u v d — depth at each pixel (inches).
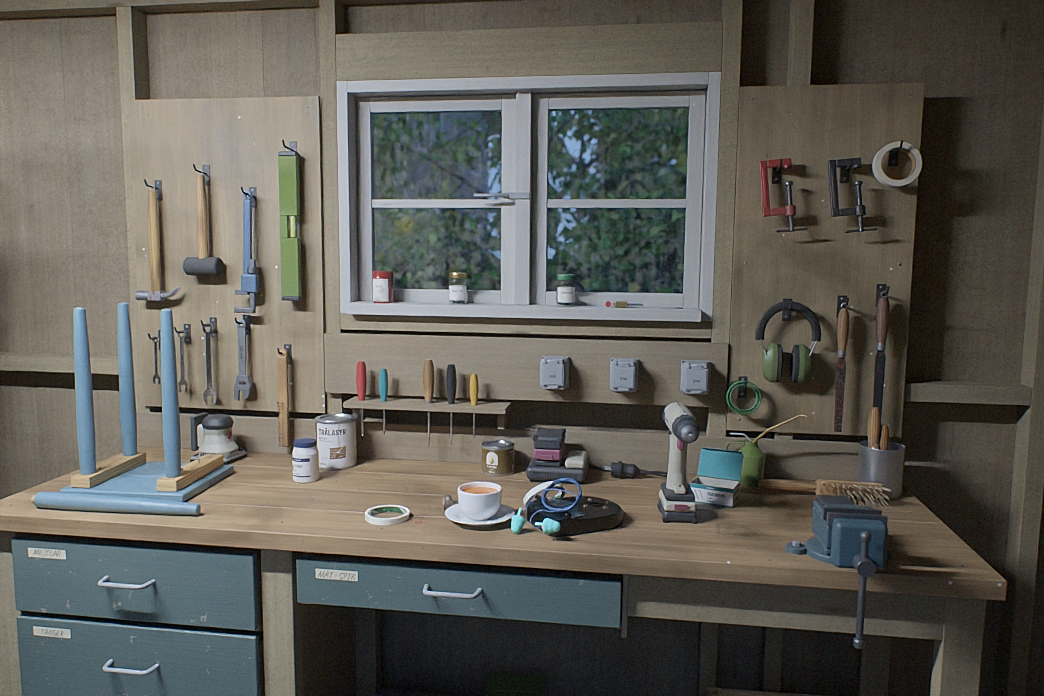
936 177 79.48
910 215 77.23
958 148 78.87
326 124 85.65
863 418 80.06
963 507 82.68
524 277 85.50
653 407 86.47
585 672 91.11
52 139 93.78
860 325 79.10
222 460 81.44
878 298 78.47
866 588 58.37
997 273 79.63
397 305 85.50
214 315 89.64
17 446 99.23
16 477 99.76
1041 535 81.81
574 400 84.02
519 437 85.49
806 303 79.65
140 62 89.45
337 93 85.07
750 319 80.66
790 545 62.11
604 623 62.22
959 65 78.01
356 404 84.78
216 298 89.37
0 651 72.05
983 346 80.60
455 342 85.30
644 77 80.05
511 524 65.60
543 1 83.41
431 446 87.13
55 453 98.52
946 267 80.28
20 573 69.95
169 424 72.67
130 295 91.49
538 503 68.45
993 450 81.59
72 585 69.27
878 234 77.87
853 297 78.90
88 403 73.63
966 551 62.35
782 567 59.15
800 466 81.27
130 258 90.97
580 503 69.28
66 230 94.84
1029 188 78.30
